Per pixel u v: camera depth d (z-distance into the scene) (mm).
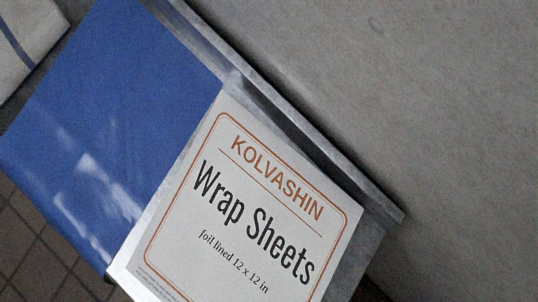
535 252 695
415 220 966
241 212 961
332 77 773
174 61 1078
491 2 425
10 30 1079
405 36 553
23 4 1087
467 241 848
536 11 397
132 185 1035
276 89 1015
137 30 1087
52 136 1050
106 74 1071
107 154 1045
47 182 1030
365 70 678
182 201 963
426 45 536
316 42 726
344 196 968
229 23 939
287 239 954
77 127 1053
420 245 1056
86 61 1075
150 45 1080
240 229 956
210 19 1004
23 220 1922
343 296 1008
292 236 955
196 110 1062
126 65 1075
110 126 1053
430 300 1338
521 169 573
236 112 991
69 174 1034
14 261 1898
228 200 964
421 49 548
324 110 901
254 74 972
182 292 937
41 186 1028
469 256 892
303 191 969
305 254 951
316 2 643
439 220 874
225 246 951
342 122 878
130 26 1088
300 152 1052
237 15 880
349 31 634
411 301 1524
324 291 941
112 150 1047
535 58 434
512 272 803
